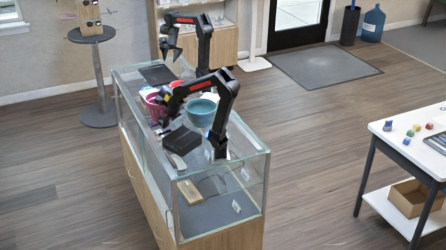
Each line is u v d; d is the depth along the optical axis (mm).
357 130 3818
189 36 4303
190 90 1808
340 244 2719
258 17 4922
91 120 3895
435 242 2736
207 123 2119
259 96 4330
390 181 3235
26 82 4155
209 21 2252
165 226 2197
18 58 4009
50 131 3781
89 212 2946
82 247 2689
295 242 2731
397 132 2460
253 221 2211
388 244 2721
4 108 4108
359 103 4221
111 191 3127
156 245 2705
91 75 4406
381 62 5032
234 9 4450
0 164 3385
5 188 3148
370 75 4738
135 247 2691
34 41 3994
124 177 3260
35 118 3960
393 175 3295
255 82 4588
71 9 3991
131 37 4384
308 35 5378
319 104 4201
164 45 2358
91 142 3643
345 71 4816
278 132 3785
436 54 5235
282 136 3733
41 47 4049
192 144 1972
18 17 3901
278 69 4860
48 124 3876
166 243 2286
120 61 4465
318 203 3031
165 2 4096
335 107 4154
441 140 2374
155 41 4265
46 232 2792
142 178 2535
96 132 3771
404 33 5824
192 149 1987
